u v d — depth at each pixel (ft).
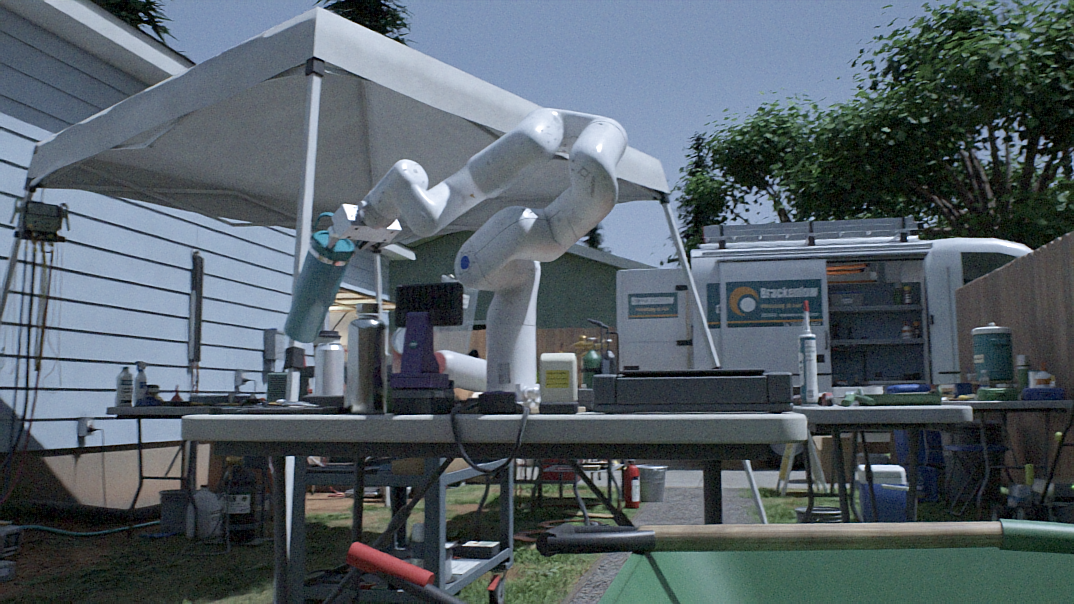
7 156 16.005
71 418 17.470
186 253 21.408
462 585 8.964
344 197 19.695
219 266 22.785
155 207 20.242
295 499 8.665
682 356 33.777
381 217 5.685
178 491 17.575
